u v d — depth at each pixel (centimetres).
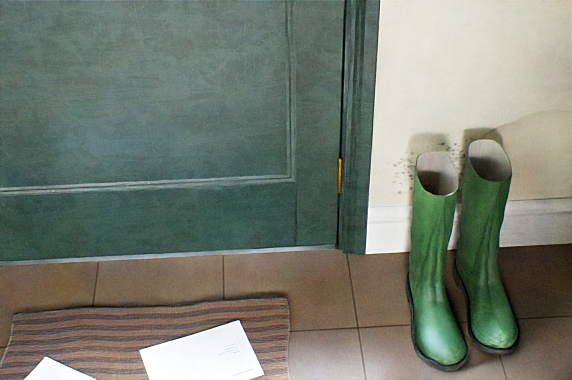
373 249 234.6
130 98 204.4
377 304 222.7
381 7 194.1
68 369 207.1
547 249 236.5
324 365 209.1
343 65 203.6
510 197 229.4
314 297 224.3
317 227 231.0
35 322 217.1
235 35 196.5
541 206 229.9
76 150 212.1
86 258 233.4
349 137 212.7
